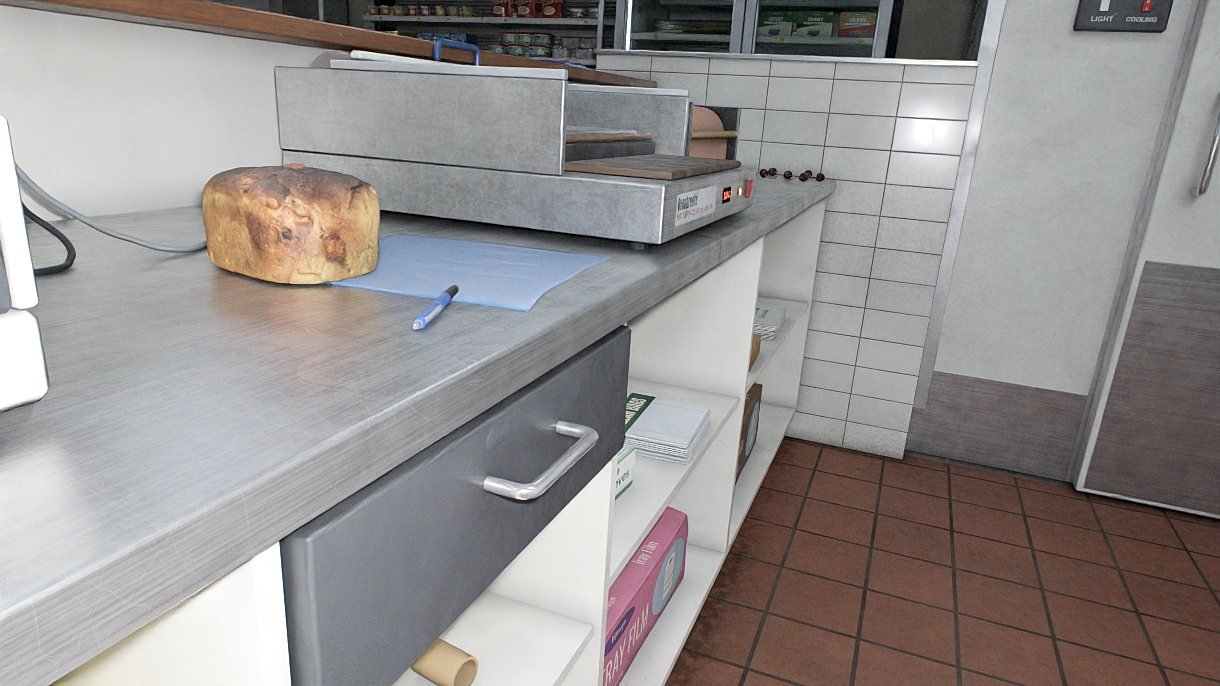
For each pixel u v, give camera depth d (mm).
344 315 602
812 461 2512
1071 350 2377
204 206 713
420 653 510
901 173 2338
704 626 1667
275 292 658
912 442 2635
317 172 717
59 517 302
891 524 2144
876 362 2515
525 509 630
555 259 868
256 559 377
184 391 434
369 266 723
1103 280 2296
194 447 367
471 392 506
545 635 915
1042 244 2332
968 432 2556
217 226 707
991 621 1744
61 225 896
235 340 527
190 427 389
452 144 1008
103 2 843
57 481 329
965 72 2205
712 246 1055
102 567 279
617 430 819
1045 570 1963
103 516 305
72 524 298
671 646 1418
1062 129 2236
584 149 1134
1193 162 2059
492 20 4589
